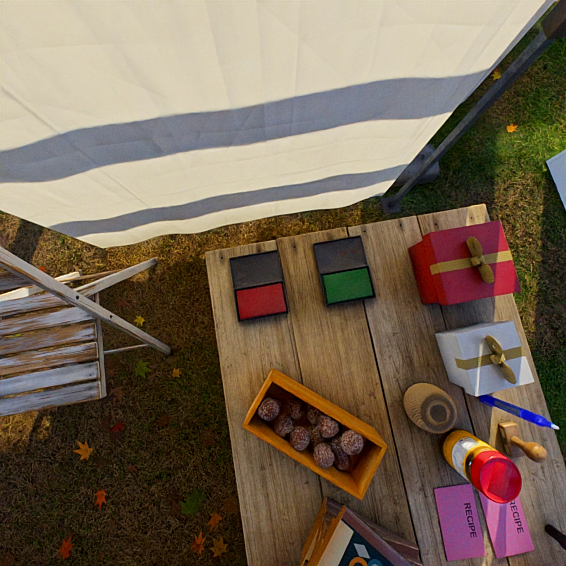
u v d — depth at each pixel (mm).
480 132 1477
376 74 623
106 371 1289
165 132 680
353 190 1217
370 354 570
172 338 1315
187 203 1054
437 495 527
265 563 512
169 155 768
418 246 557
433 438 545
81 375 856
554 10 520
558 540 494
